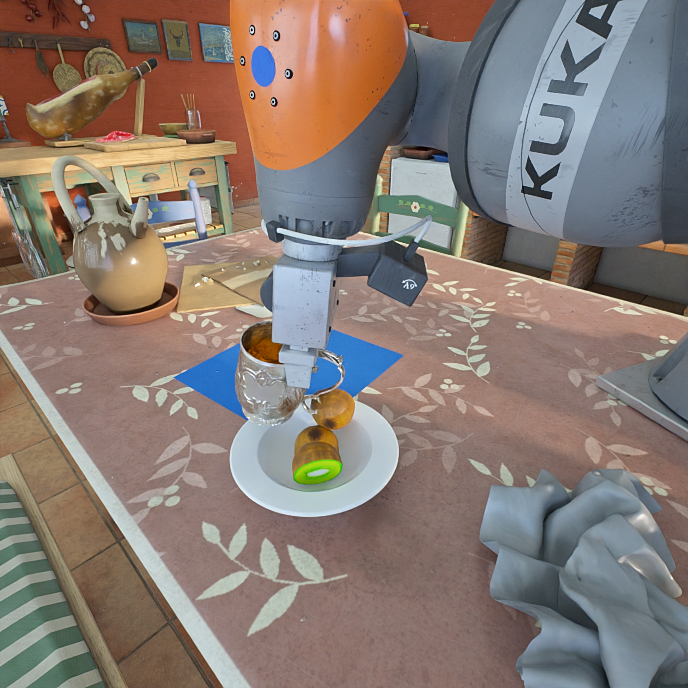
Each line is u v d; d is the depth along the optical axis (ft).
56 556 2.466
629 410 2.044
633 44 0.594
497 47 0.699
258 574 1.338
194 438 1.879
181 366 2.380
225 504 1.572
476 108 0.740
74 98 7.451
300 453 1.509
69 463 5.084
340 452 1.753
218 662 1.119
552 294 3.192
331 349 2.533
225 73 14.334
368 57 0.942
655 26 0.583
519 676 1.112
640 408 2.015
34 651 1.917
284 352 1.325
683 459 1.770
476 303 3.087
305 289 1.236
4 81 10.598
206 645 1.153
